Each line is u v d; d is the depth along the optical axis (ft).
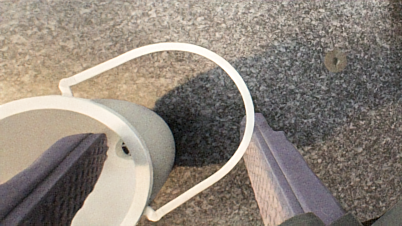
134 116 0.308
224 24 0.446
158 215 0.278
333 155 0.484
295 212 0.179
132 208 0.272
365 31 0.522
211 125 0.429
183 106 0.419
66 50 0.381
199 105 0.426
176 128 0.414
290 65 0.473
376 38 0.528
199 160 0.420
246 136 0.310
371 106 0.513
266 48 0.463
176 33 0.424
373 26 0.528
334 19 0.505
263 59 0.461
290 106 0.468
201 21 0.436
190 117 0.421
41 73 0.371
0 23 0.362
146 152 0.281
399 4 0.549
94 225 0.304
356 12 0.519
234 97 0.442
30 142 0.296
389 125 0.521
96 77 0.389
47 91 0.371
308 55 0.484
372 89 0.517
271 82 0.461
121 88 0.397
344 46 0.506
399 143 0.525
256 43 0.459
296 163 0.248
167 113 0.412
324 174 0.476
